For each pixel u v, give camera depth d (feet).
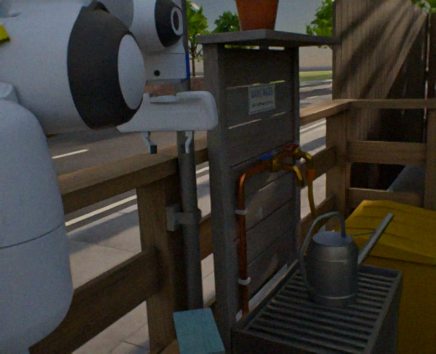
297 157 5.275
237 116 4.326
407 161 8.156
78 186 2.867
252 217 4.763
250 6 3.861
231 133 4.245
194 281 3.834
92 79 1.243
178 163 3.676
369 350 3.939
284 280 5.427
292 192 5.734
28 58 1.247
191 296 3.868
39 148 1.190
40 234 1.173
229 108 4.181
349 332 4.341
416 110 19.345
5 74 1.256
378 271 5.524
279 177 5.387
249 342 4.285
